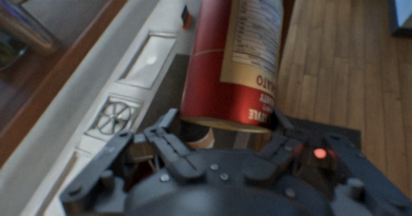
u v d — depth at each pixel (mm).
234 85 134
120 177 105
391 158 1222
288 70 1673
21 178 538
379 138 1289
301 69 1653
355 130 1335
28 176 554
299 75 1629
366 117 1368
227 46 140
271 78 148
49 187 579
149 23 872
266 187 73
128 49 814
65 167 606
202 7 167
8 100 522
